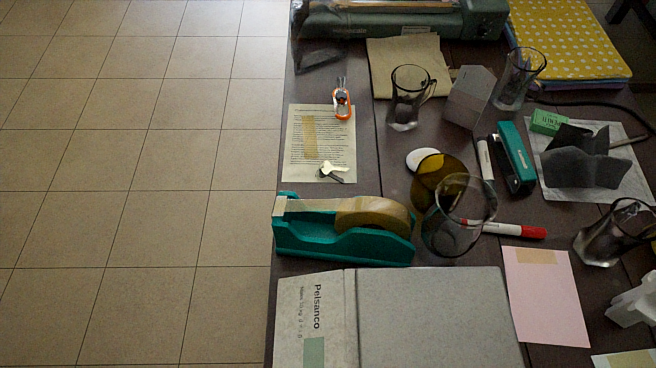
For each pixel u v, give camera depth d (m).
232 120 1.691
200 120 1.688
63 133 1.637
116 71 1.839
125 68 1.851
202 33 1.997
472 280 0.509
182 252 1.366
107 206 1.457
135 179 1.523
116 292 1.288
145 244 1.380
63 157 1.572
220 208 1.462
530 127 0.736
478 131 0.740
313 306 0.521
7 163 1.552
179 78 1.822
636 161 0.708
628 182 0.684
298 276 0.552
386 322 0.479
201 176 1.536
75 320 1.239
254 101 1.753
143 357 1.185
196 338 1.217
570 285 0.584
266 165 1.569
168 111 1.712
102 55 1.896
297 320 0.519
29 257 1.346
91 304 1.266
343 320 0.497
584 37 0.844
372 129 0.738
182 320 1.245
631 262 0.605
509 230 0.615
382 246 0.543
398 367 0.452
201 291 1.295
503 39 0.886
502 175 0.688
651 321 0.485
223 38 1.979
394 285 0.503
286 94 0.782
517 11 0.887
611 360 0.528
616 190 0.674
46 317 1.242
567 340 0.542
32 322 1.233
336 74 0.816
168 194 1.490
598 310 0.565
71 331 1.221
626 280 0.590
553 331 0.548
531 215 0.646
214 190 1.503
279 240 0.568
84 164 1.556
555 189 0.673
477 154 0.712
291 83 0.799
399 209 0.513
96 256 1.353
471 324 0.479
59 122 1.668
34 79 1.802
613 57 0.808
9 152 1.580
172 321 1.243
